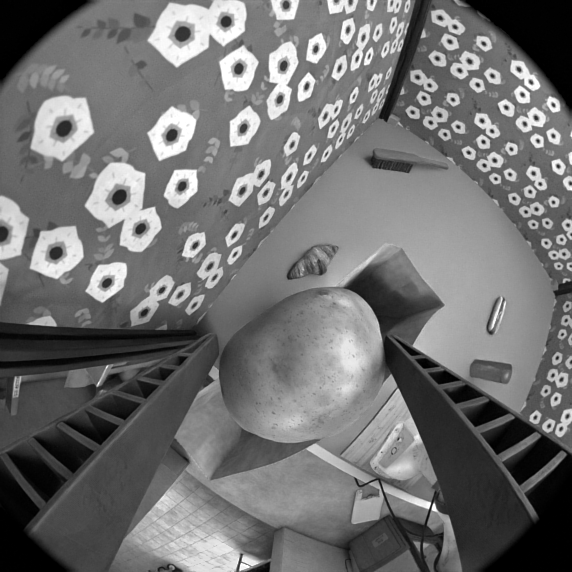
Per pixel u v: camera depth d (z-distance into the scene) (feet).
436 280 1.785
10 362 0.313
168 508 4.010
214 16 0.263
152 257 0.894
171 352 1.434
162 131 0.515
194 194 0.863
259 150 0.999
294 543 3.219
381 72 1.214
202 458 0.590
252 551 3.580
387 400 1.651
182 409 0.204
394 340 0.268
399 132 2.091
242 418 0.260
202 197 0.921
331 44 0.634
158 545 3.639
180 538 3.743
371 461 1.530
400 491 1.463
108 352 0.780
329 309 0.254
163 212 0.780
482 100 0.955
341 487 3.901
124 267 0.771
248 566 3.112
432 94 1.376
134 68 0.276
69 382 2.976
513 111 0.734
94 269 0.630
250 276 1.929
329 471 4.019
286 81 0.715
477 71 0.706
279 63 0.593
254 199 1.330
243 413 0.255
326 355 0.227
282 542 3.135
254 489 4.056
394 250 0.637
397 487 1.471
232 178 1.001
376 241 1.890
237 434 0.912
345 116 1.440
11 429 1.246
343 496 3.839
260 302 1.887
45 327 0.500
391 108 1.876
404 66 1.221
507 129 0.967
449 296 1.749
